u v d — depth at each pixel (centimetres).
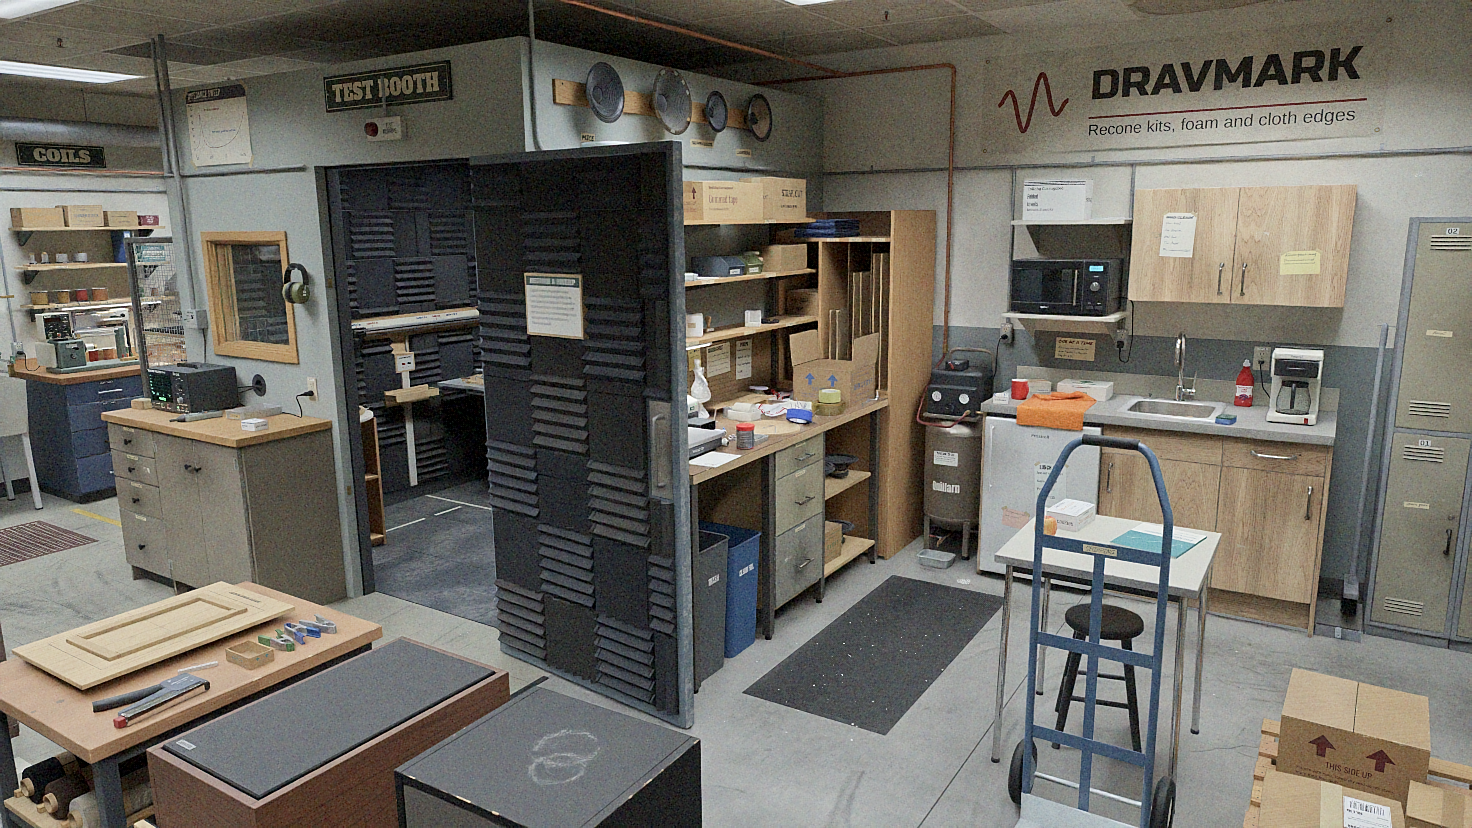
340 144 421.0
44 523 598.5
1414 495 401.8
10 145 643.7
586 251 336.1
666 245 314.3
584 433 352.8
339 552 469.8
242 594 254.7
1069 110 486.4
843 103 552.3
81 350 645.4
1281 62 434.8
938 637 421.9
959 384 509.2
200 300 502.9
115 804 193.8
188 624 236.0
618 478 345.8
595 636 367.4
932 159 529.7
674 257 313.9
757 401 474.2
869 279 511.1
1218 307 466.0
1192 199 437.1
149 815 215.3
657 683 347.4
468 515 604.6
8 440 658.8
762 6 426.5
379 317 606.7
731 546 420.9
